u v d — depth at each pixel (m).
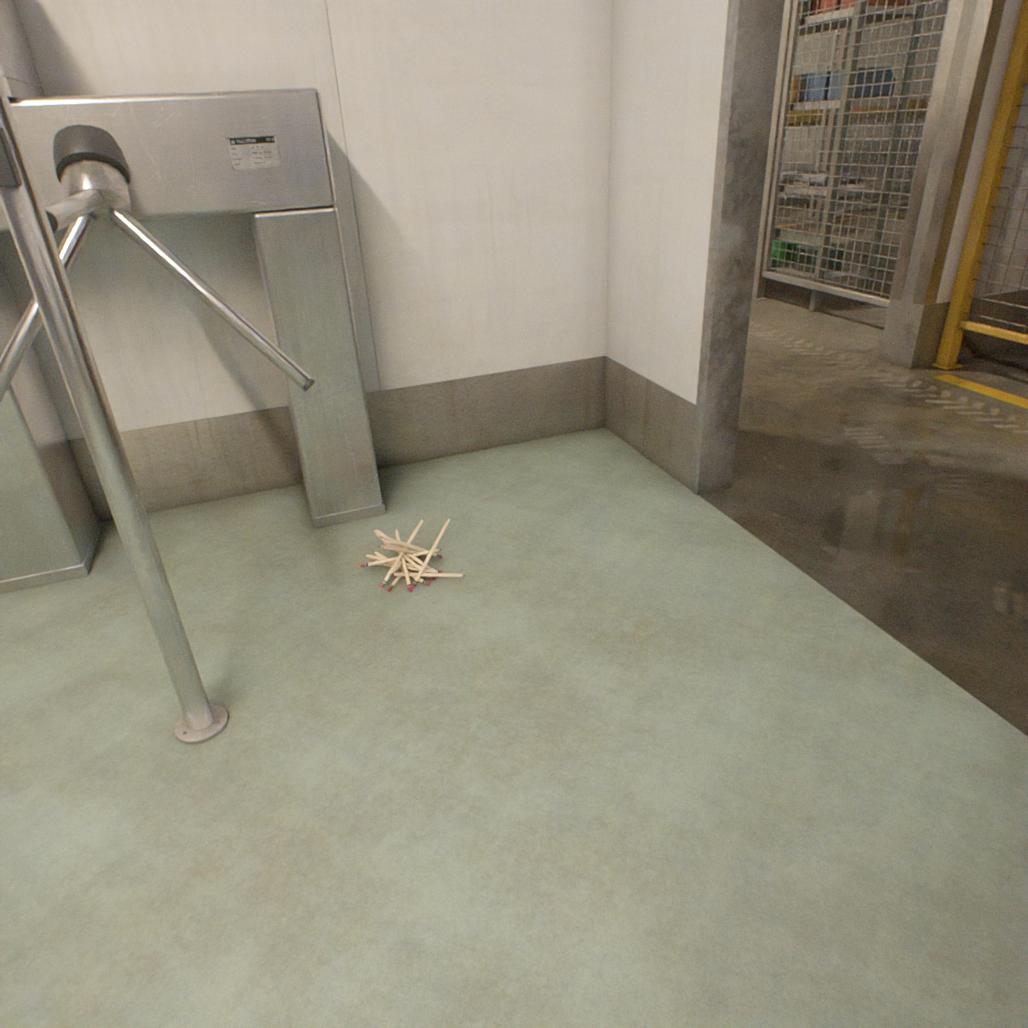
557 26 1.807
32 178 0.838
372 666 1.366
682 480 1.972
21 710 1.305
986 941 0.866
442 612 1.508
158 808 1.098
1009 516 1.742
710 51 1.512
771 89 1.498
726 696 1.251
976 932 0.876
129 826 1.072
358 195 1.819
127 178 1.382
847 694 1.241
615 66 1.868
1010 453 2.050
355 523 1.870
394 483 2.071
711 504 1.868
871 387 2.585
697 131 1.607
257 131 1.429
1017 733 1.147
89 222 1.340
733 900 0.926
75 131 1.312
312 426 1.739
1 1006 0.855
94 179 1.298
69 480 1.737
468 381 2.139
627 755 1.146
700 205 1.651
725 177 1.548
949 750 1.123
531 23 1.784
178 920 0.939
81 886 0.988
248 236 1.773
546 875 0.970
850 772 1.095
